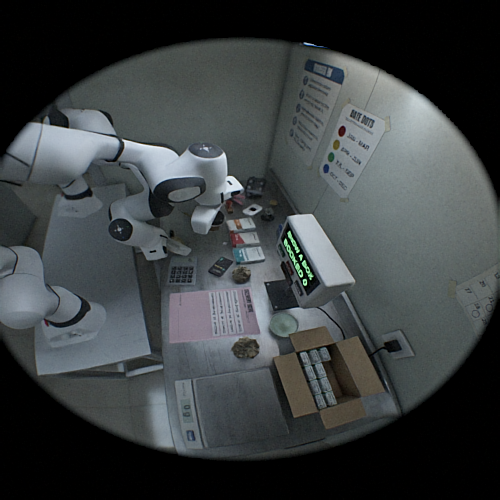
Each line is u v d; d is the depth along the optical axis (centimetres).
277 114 106.7
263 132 115.1
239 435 50.1
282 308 80.3
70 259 88.0
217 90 91.5
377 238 59.5
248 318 77.8
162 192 45.4
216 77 86.0
